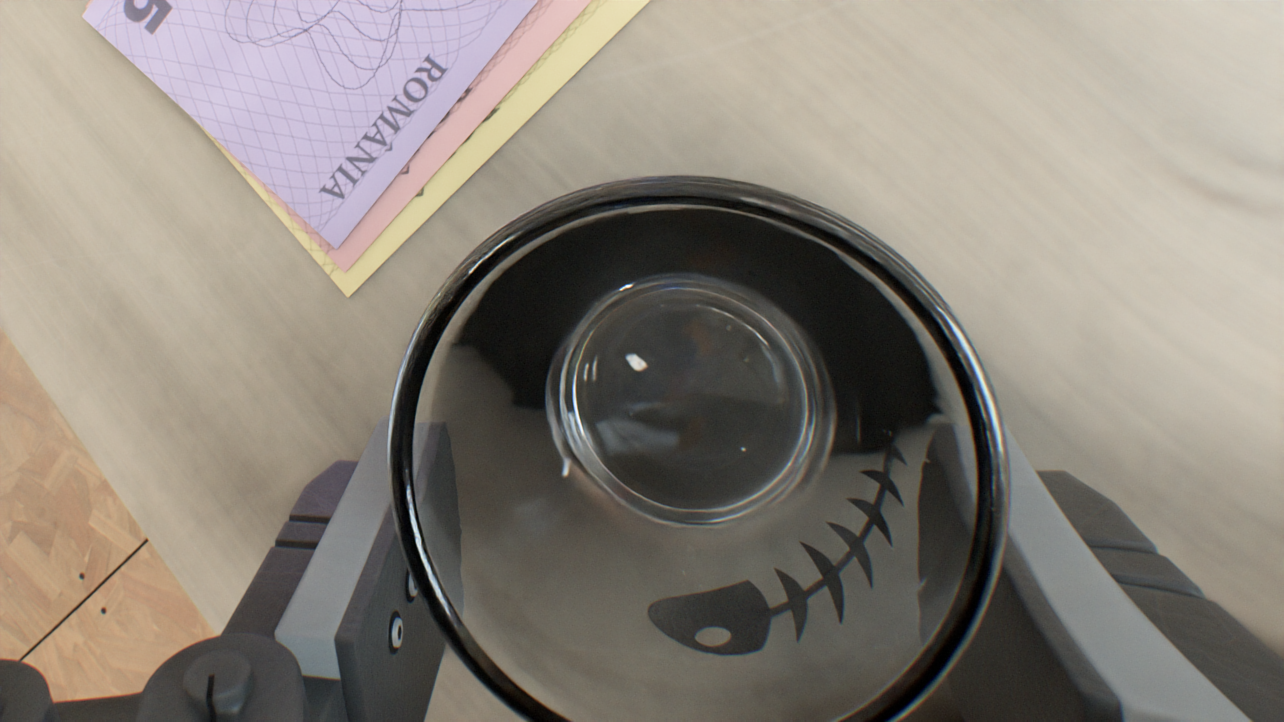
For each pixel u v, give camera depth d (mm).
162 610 1112
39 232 175
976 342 121
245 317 158
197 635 1092
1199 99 114
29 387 1216
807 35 133
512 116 145
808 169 131
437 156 148
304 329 154
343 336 152
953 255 123
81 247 172
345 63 155
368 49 154
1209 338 111
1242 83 113
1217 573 109
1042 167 120
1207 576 109
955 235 123
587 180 141
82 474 1172
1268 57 113
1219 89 114
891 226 126
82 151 174
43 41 180
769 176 132
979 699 74
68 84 177
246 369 157
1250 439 109
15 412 1219
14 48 183
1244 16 114
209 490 157
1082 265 117
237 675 67
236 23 163
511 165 145
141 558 1130
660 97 139
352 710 74
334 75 155
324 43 157
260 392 156
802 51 133
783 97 133
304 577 80
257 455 154
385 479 93
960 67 125
